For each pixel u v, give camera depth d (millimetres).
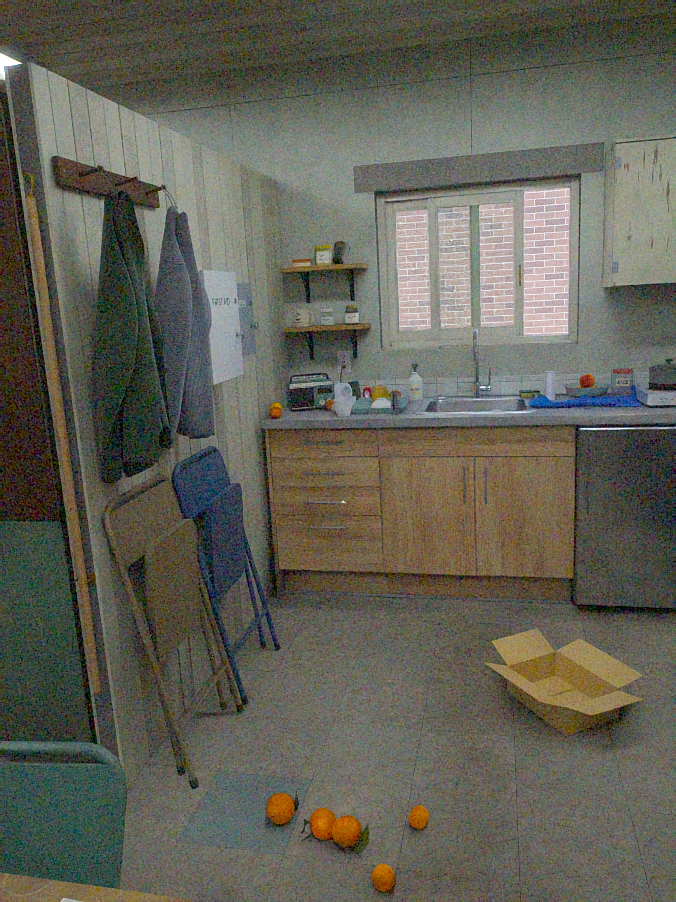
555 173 3423
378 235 3737
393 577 3466
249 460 3293
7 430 2026
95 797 1048
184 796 2153
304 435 3338
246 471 3253
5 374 1989
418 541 3331
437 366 3743
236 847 1939
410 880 1799
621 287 3472
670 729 2344
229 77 3653
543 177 3471
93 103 2036
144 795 2167
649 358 3514
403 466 3269
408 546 3347
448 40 3389
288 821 2025
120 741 2156
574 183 3485
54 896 869
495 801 2059
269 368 3589
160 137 2440
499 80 3391
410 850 1896
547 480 3143
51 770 1065
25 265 1909
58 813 1047
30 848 1037
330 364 3863
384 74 3493
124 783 1055
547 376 3434
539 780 2137
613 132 3336
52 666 2174
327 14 2997
